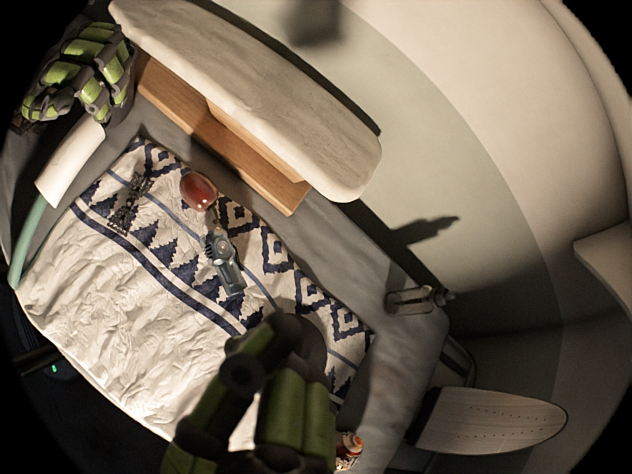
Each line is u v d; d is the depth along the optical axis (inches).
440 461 15.29
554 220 10.42
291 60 11.38
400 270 16.67
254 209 12.76
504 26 5.57
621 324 8.76
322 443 3.62
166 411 8.24
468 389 13.36
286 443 3.04
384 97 11.05
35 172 6.46
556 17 3.02
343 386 12.77
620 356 7.20
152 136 10.68
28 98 2.06
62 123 7.57
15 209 5.39
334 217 15.01
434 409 14.19
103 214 8.81
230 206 12.14
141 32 6.87
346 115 11.30
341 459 10.02
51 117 3.06
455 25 6.77
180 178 10.36
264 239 12.64
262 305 11.85
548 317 15.44
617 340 8.46
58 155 6.21
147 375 8.35
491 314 18.98
